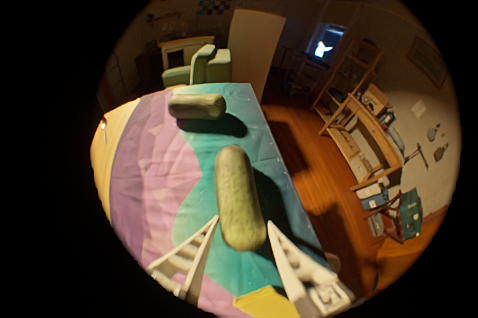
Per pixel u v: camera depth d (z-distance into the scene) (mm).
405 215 341
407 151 677
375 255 433
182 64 1176
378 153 1098
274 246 66
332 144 1482
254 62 1021
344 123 1533
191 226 85
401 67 524
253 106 271
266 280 61
